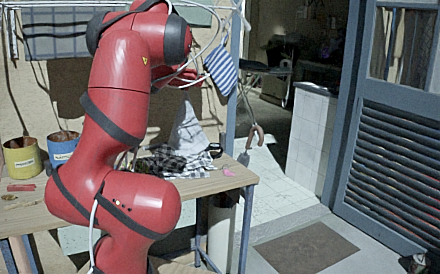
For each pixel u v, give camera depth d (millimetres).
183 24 601
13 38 1036
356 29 2031
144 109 539
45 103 1173
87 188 505
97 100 503
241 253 1312
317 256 1905
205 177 1164
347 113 2207
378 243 2027
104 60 505
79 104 1244
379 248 1974
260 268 1809
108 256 537
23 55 1080
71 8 936
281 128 4371
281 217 2332
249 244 2023
